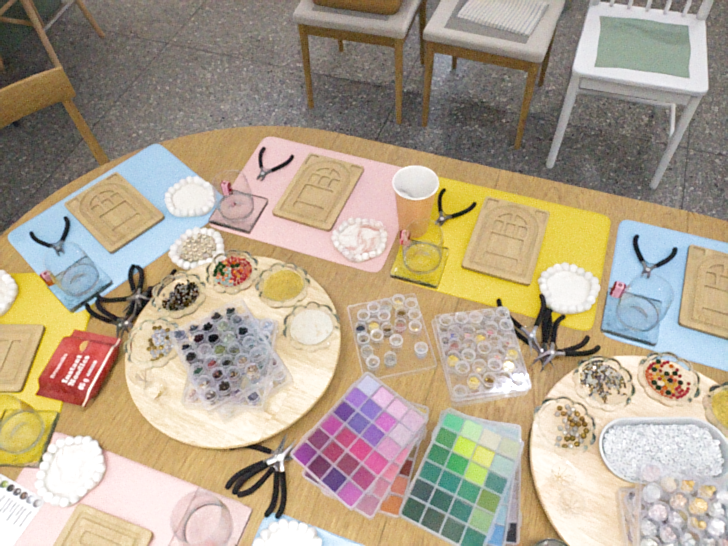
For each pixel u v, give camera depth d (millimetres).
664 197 2304
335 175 1391
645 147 2459
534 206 1323
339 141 1467
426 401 1077
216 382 1025
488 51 2171
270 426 1025
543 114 2596
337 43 2944
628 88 2052
